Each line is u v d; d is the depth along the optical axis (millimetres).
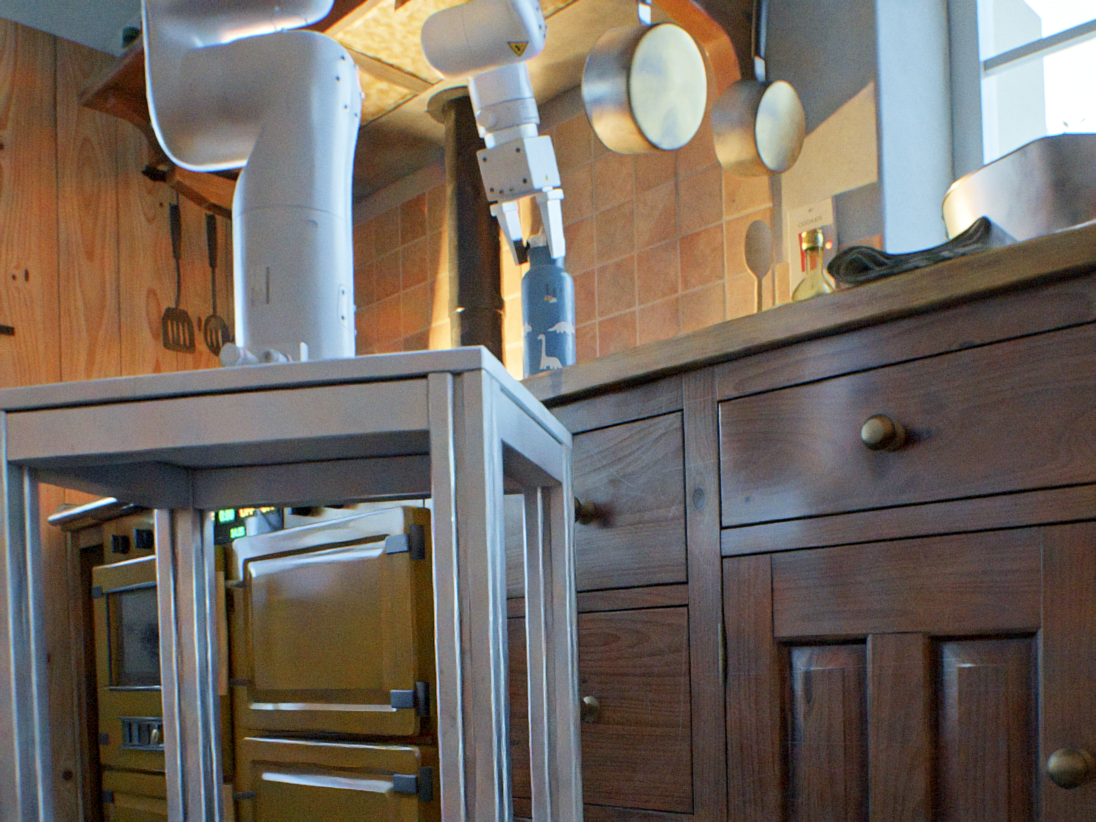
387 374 750
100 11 3311
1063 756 897
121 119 2501
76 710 2452
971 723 988
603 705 1295
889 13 1671
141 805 2011
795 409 1096
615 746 1285
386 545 1449
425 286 2405
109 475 931
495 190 1375
